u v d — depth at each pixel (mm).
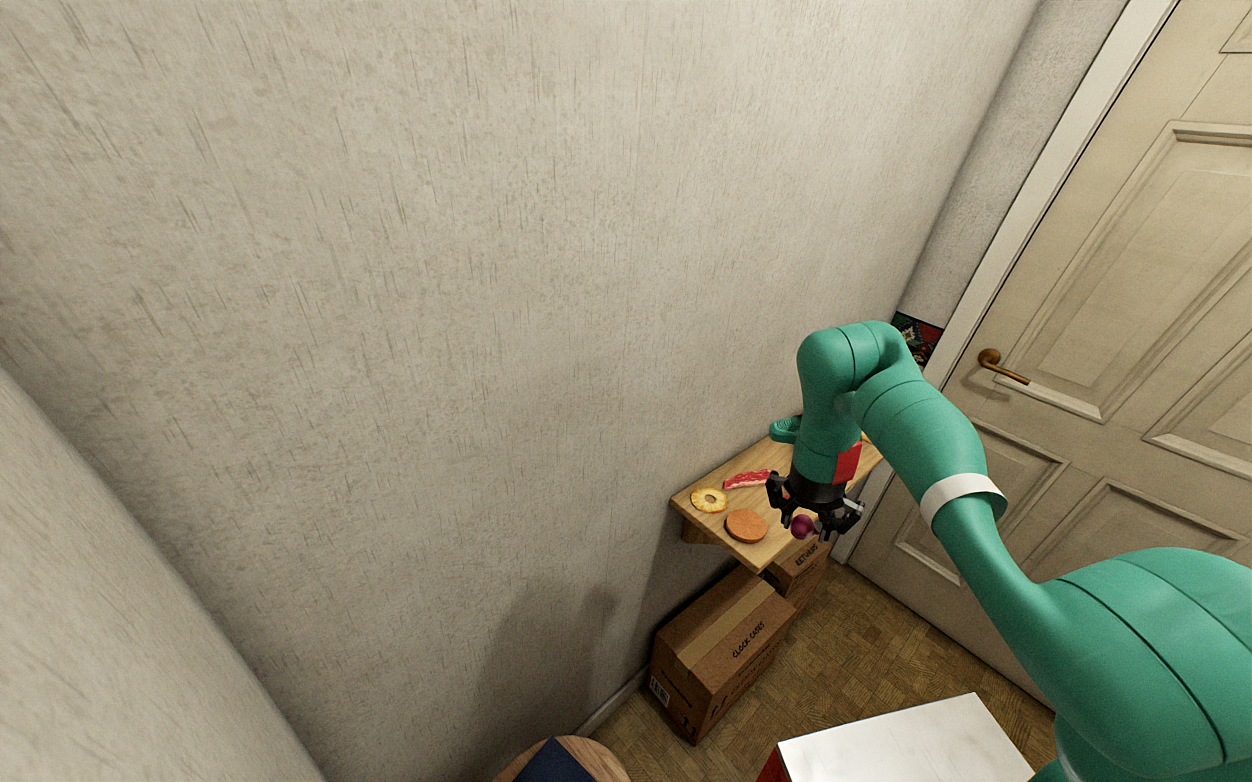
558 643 1028
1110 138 1118
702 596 1479
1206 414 1182
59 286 326
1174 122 1056
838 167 876
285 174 364
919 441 392
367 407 486
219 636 471
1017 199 1235
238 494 449
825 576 1979
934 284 1430
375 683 696
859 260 1141
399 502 568
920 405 409
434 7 378
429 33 383
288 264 390
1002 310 1346
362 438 498
